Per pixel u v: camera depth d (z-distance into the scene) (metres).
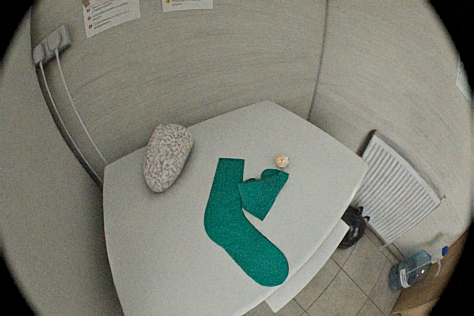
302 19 0.562
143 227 0.262
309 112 1.166
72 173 0.273
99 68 0.286
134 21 0.268
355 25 0.490
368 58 0.545
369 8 0.329
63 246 0.135
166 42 0.368
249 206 0.286
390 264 0.590
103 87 0.327
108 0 0.170
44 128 0.168
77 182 0.287
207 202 0.307
